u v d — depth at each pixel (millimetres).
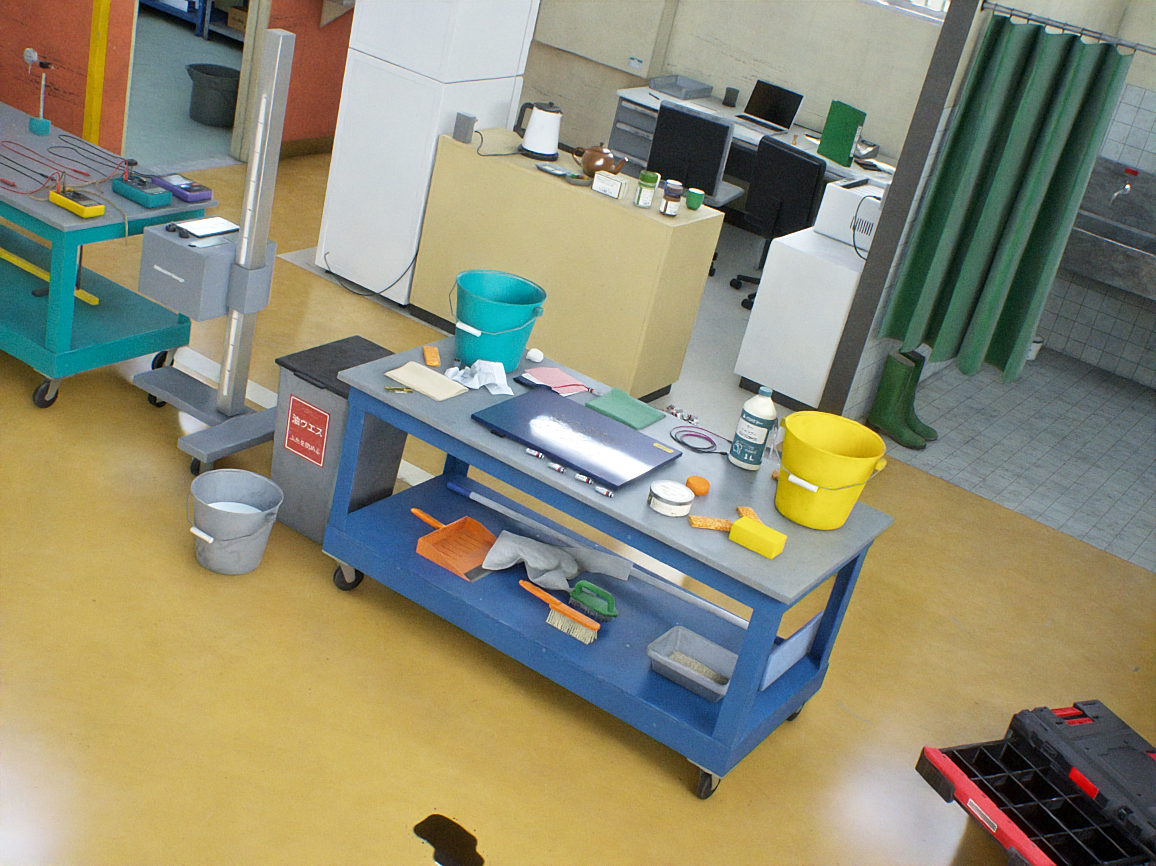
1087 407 7831
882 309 6607
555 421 4377
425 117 6623
